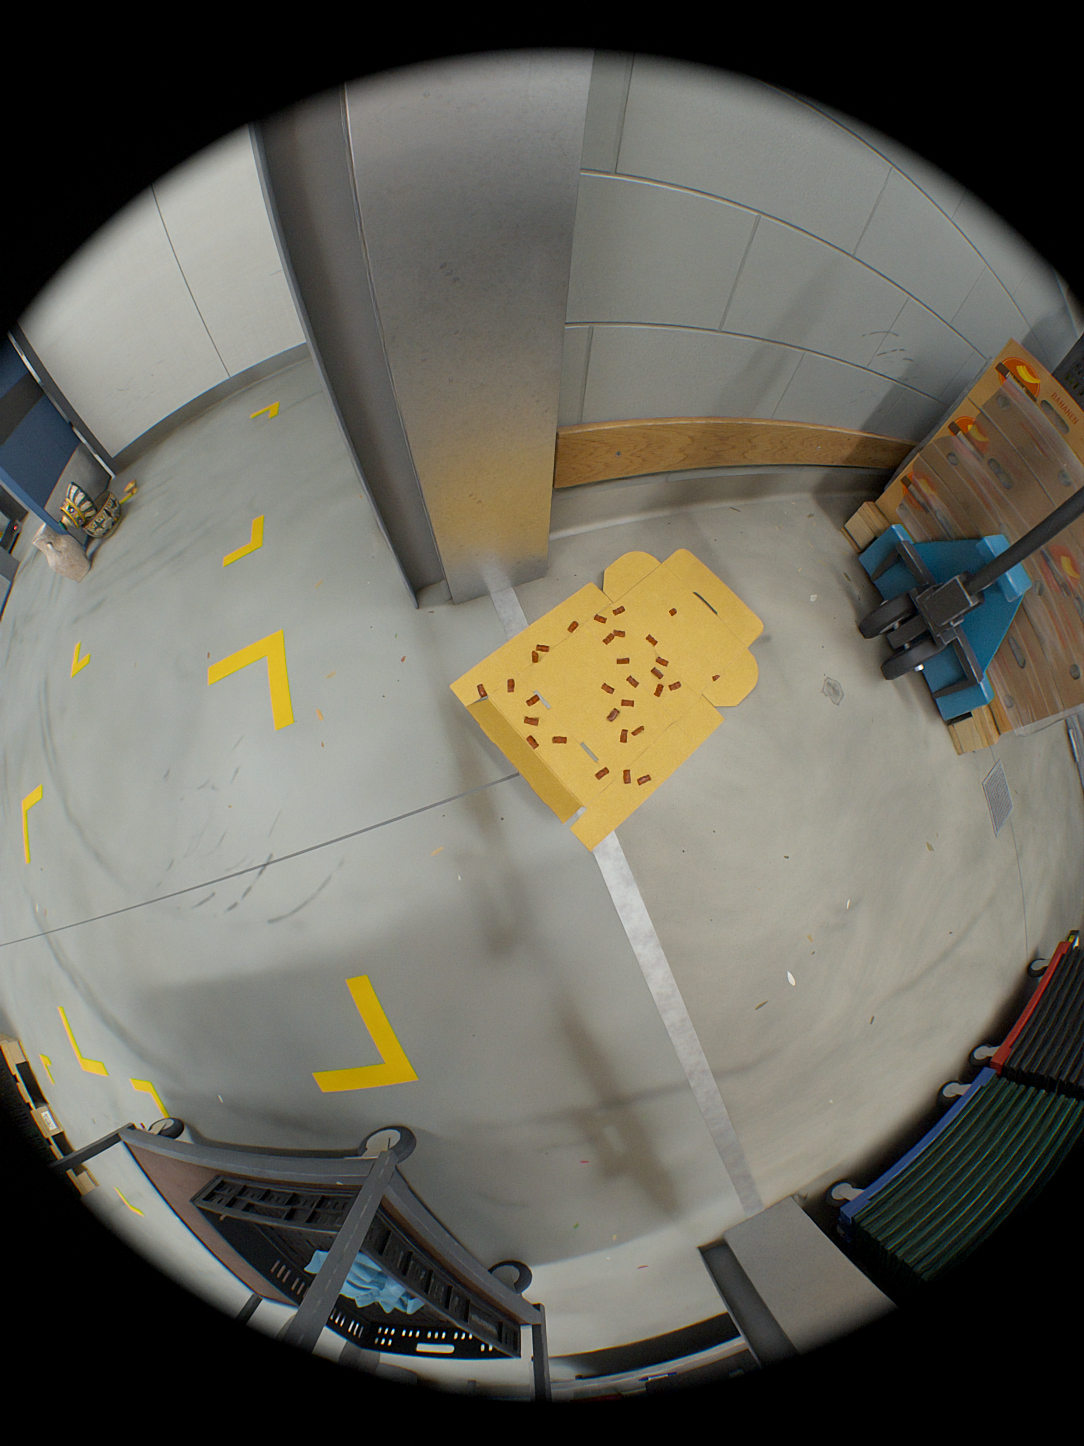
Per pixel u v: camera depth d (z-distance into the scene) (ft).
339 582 2.670
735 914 2.212
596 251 0.929
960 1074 1.688
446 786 2.328
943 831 2.431
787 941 2.168
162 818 2.072
